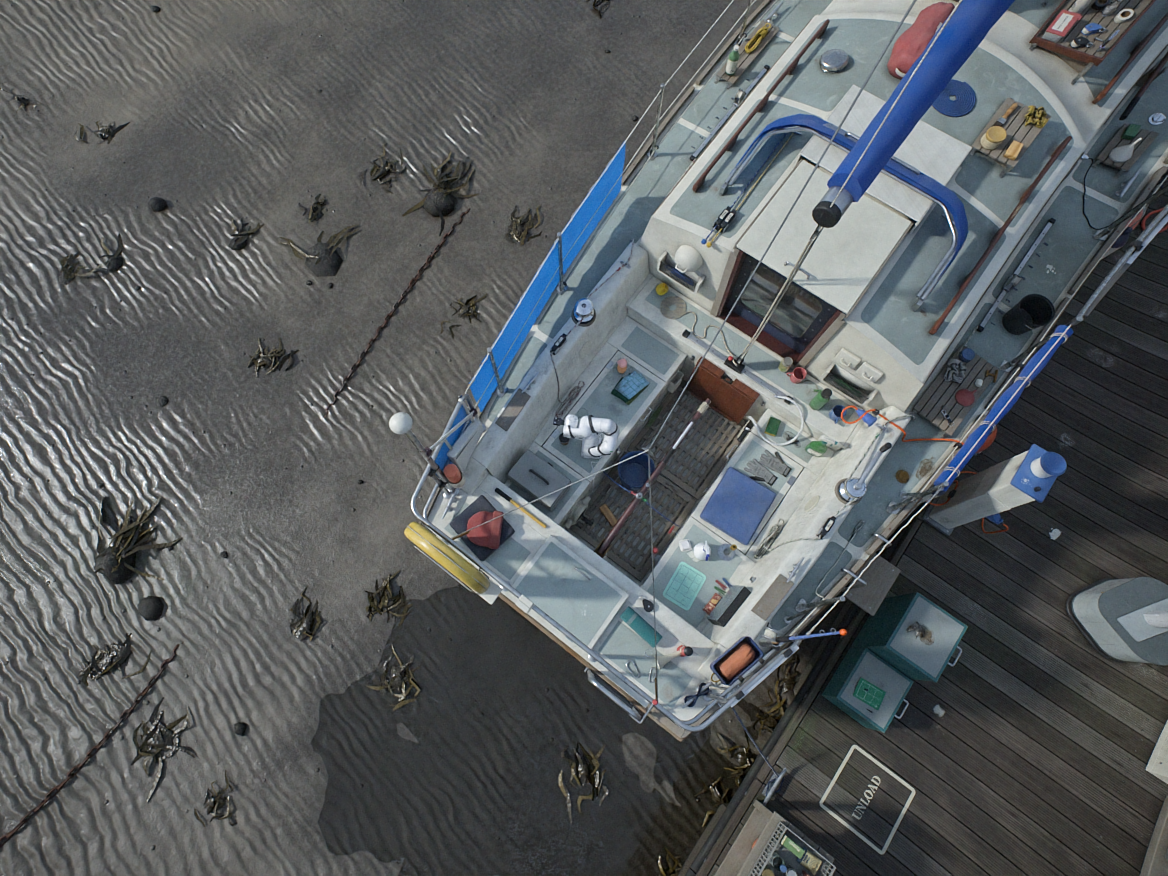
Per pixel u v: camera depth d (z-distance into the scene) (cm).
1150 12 455.2
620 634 386.1
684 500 467.6
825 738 481.9
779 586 379.0
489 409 435.0
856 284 370.9
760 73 503.6
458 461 382.8
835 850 461.5
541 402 427.4
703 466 474.6
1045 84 421.0
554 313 454.5
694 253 408.5
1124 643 472.6
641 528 462.2
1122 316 575.3
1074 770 475.8
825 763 477.1
